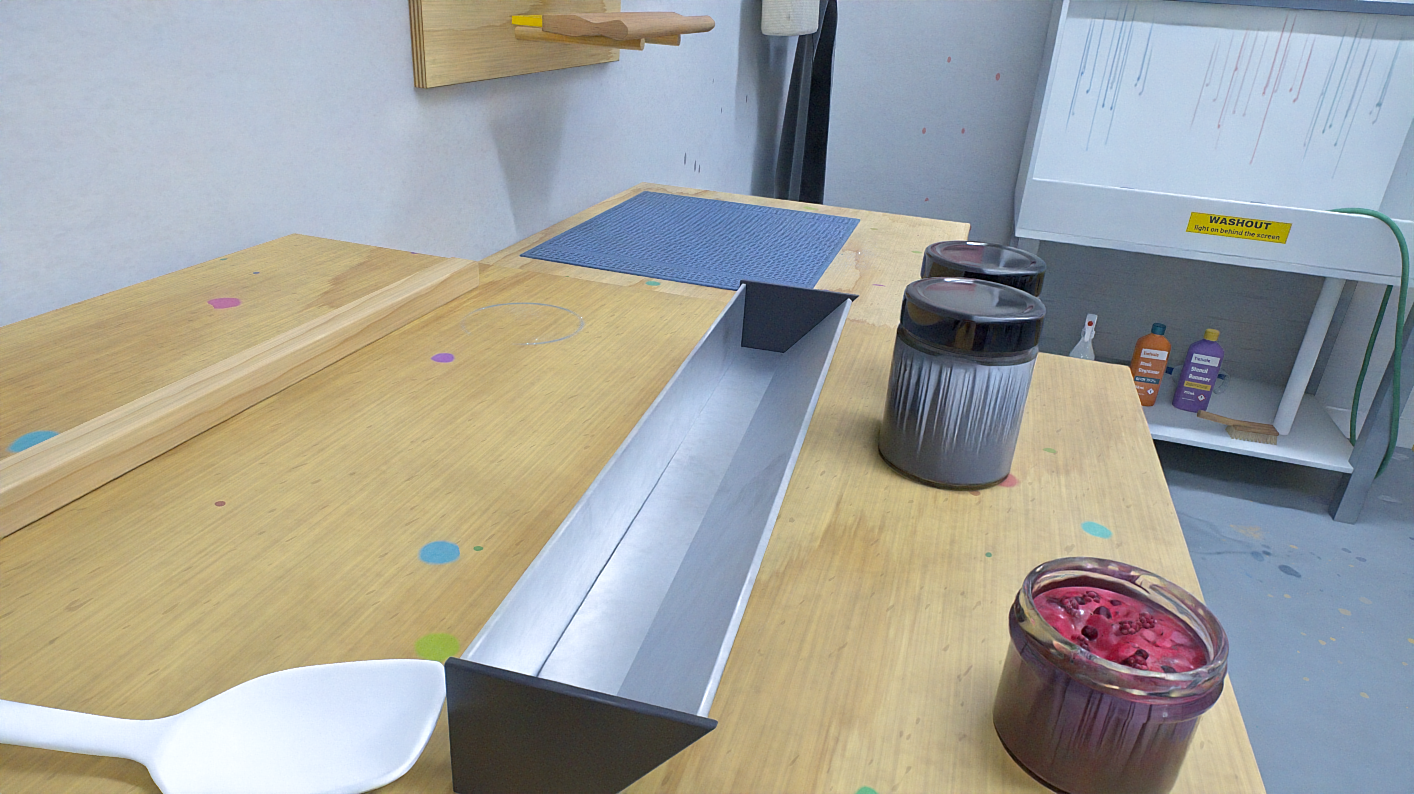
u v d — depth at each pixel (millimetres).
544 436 505
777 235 1378
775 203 1594
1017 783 301
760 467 422
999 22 2732
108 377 539
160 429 456
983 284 490
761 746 309
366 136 943
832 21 2565
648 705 251
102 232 676
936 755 310
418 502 435
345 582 376
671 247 1279
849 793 293
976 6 2735
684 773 296
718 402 550
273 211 837
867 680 341
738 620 293
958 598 392
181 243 745
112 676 319
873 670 347
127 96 675
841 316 571
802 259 1263
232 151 779
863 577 402
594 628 353
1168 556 432
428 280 672
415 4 966
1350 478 2330
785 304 618
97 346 579
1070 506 470
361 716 293
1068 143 2756
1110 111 2689
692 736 248
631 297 734
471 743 272
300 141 854
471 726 269
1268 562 2181
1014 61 2760
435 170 1074
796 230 1414
